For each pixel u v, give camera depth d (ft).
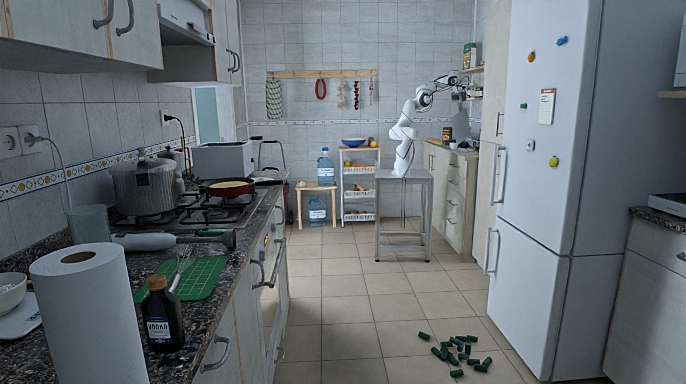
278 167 13.418
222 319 2.940
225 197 4.996
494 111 8.310
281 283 6.832
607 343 5.216
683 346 4.000
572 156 4.605
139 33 3.199
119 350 1.573
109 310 1.520
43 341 2.154
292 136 13.174
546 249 5.250
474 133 13.019
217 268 3.144
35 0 1.973
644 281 4.563
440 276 9.228
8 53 2.213
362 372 5.957
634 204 4.796
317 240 11.850
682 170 4.716
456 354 6.328
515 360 6.117
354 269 9.730
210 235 3.900
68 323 1.433
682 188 4.779
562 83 4.730
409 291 8.529
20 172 3.123
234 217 4.542
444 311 7.668
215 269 3.125
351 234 12.334
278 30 12.295
